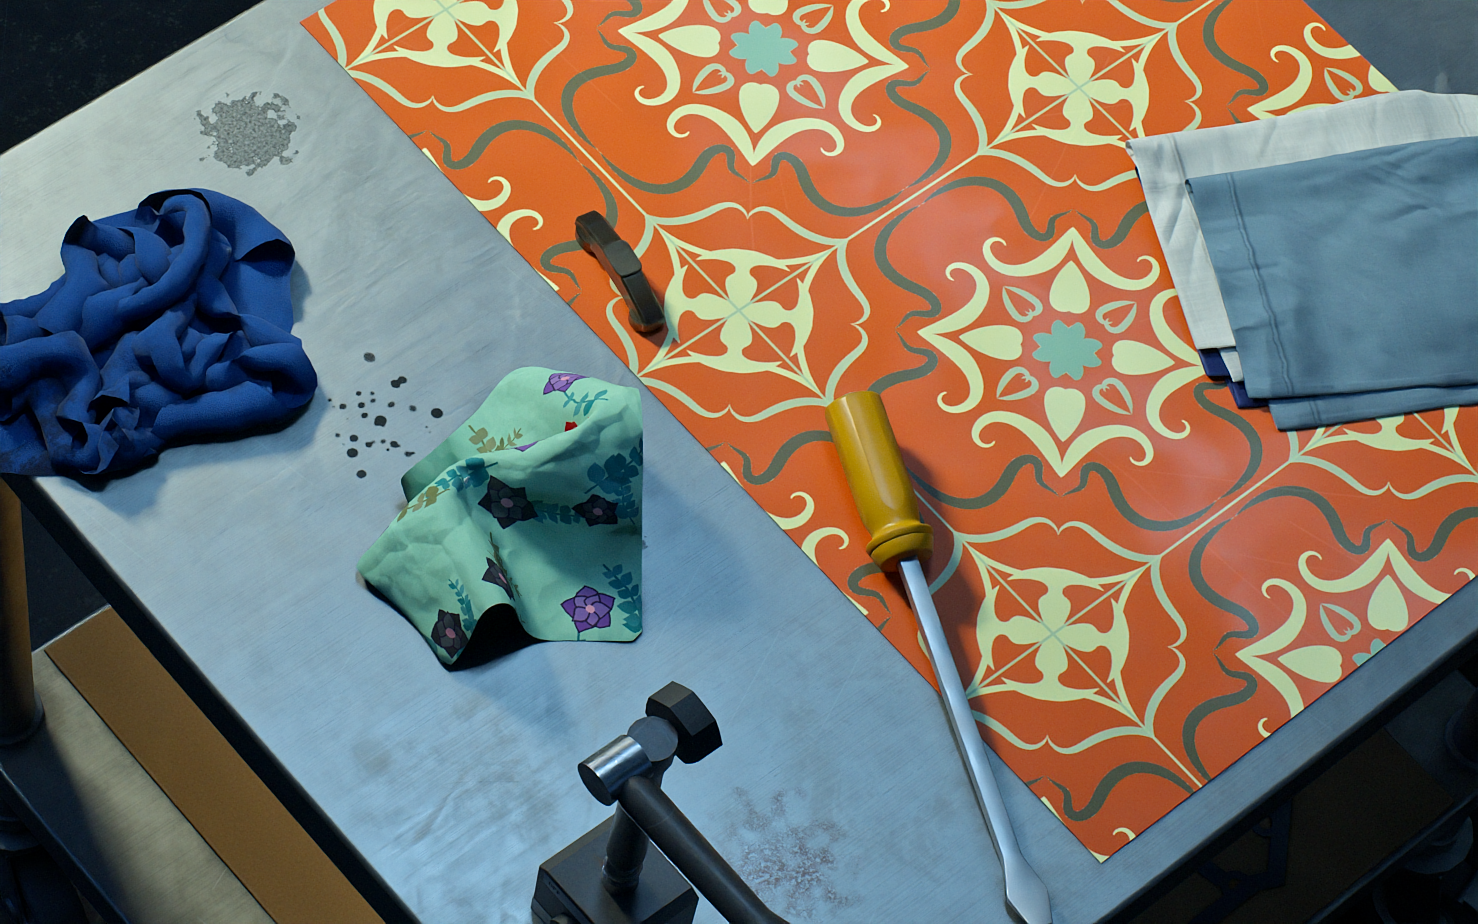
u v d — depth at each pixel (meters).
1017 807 2.121
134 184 2.290
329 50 2.346
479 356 2.246
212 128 2.313
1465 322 2.286
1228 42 2.393
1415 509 2.232
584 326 2.260
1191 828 2.121
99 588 2.190
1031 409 2.250
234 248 2.270
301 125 2.319
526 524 2.165
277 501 2.189
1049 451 2.236
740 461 2.220
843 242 2.300
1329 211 2.319
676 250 2.290
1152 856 2.110
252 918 2.655
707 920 2.075
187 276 2.220
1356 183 2.330
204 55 2.340
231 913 2.656
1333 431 2.255
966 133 2.346
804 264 2.290
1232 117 2.365
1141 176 2.324
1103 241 2.312
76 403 2.181
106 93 2.322
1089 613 2.184
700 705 1.890
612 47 2.361
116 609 2.186
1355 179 2.331
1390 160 2.337
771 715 2.140
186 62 2.336
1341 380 2.265
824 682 2.153
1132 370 2.268
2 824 2.817
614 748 1.883
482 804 2.102
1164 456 2.240
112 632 2.756
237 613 2.151
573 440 2.141
